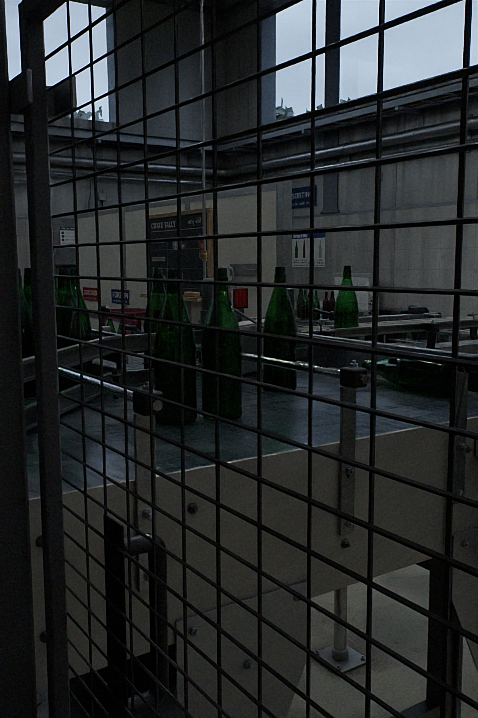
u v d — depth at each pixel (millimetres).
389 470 1372
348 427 1289
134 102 9035
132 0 8880
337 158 7965
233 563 1191
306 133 7930
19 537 758
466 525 1518
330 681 2560
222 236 458
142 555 1084
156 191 9333
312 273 392
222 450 1249
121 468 1143
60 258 8424
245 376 2063
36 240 711
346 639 2683
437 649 1694
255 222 3955
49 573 758
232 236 449
